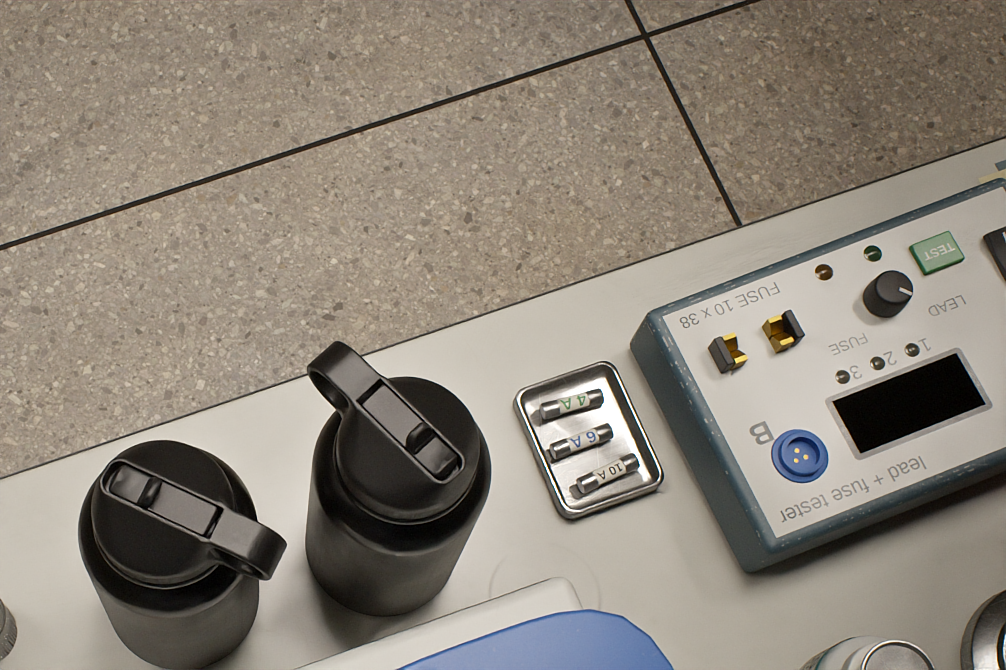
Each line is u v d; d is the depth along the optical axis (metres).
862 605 0.936
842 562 0.944
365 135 2.041
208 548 0.741
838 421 0.909
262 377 1.946
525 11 2.090
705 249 1.006
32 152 2.047
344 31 2.088
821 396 0.914
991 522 0.949
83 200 2.024
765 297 0.933
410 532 0.781
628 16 2.083
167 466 0.752
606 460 0.963
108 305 1.980
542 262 1.982
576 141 2.031
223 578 0.779
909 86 2.041
